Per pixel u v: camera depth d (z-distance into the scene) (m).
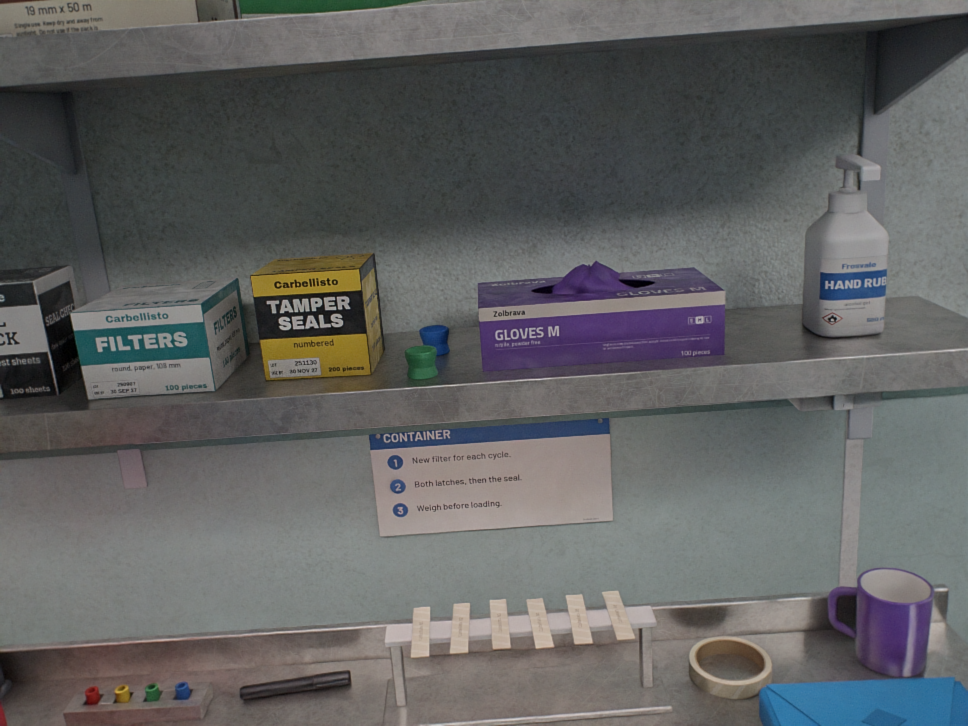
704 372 0.803
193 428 0.816
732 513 1.133
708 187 1.017
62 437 0.818
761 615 1.090
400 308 1.056
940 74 0.983
